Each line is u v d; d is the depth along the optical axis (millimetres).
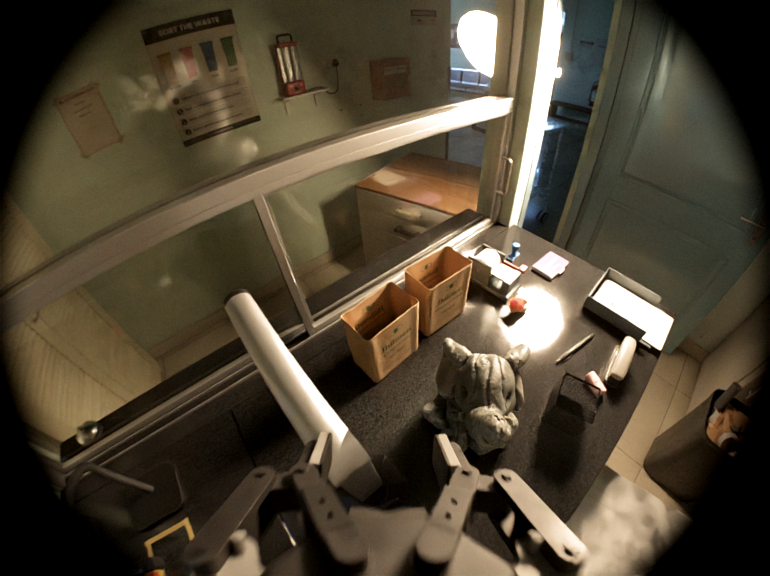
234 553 77
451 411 472
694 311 1261
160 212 362
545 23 568
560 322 684
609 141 1301
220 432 545
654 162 1163
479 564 73
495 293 762
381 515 98
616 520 425
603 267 1670
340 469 240
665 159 1112
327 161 492
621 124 1208
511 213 961
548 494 420
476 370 394
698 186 1032
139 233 353
